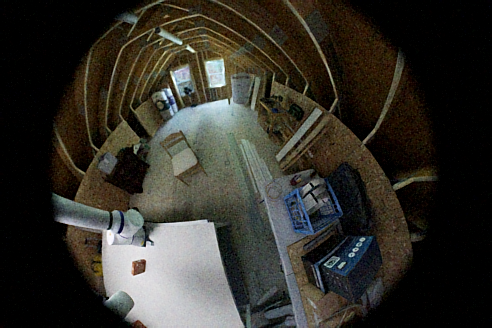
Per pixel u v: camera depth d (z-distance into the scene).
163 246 0.470
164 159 2.016
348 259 0.204
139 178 1.492
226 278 0.391
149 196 1.465
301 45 0.524
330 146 1.042
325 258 0.331
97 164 0.607
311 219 0.596
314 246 0.528
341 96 0.666
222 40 1.129
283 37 0.483
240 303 0.480
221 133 2.455
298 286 0.347
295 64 0.777
